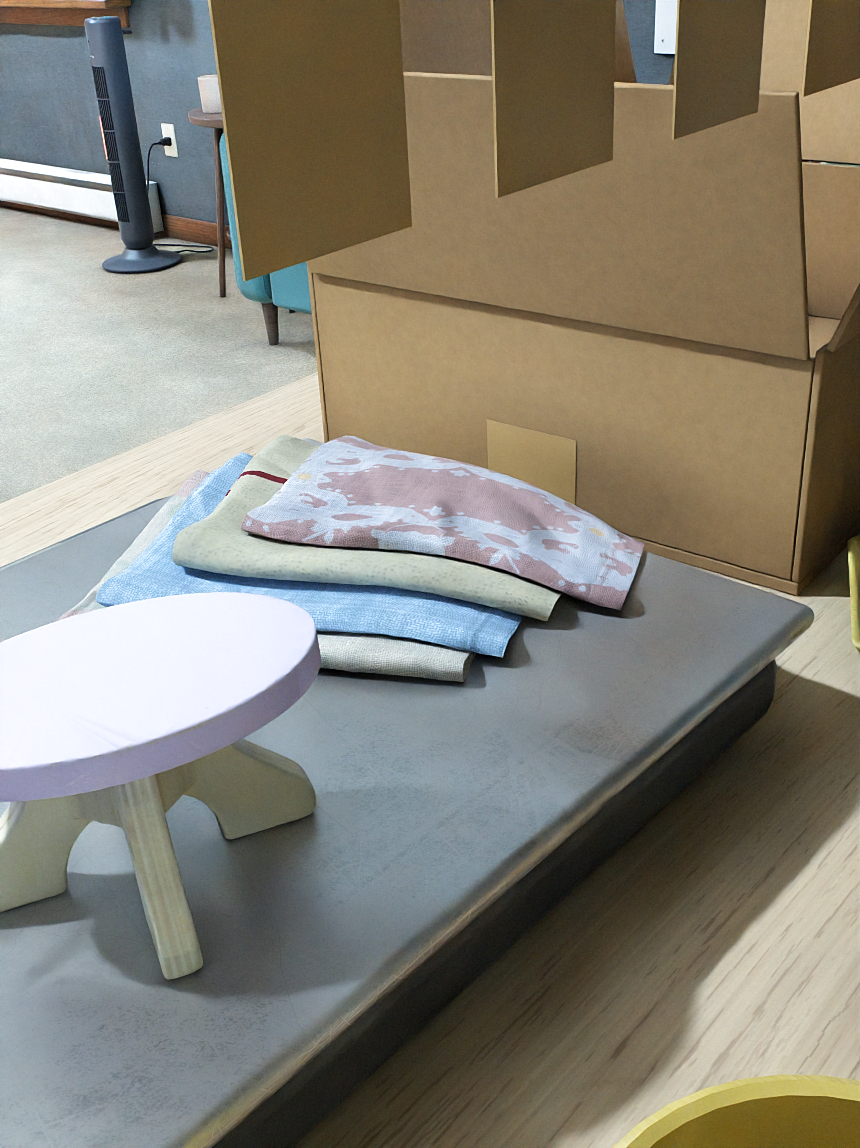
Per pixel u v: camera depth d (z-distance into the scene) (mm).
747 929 346
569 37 288
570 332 518
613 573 426
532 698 370
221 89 217
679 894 360
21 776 262
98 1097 254
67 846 301
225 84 218
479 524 439
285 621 304
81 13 4511
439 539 418
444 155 491
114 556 464
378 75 245
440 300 555
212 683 283
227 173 3257
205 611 311
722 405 487
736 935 345
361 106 244
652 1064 309
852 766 406
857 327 458
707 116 345
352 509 449
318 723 364
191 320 3771
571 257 488
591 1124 295
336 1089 287
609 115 309
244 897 303
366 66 242
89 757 263
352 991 275
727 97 351
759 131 402
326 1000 273
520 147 286
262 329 3657
